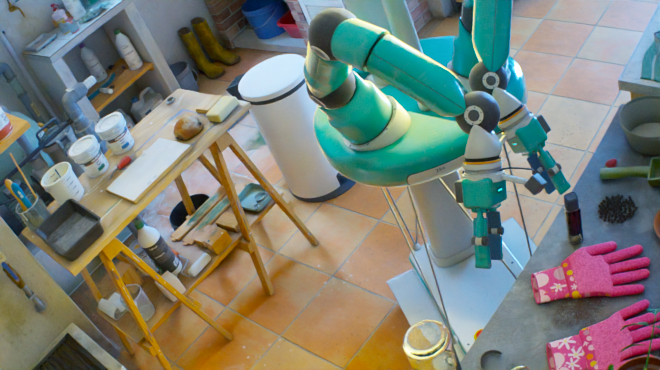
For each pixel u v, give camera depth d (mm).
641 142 1286
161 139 2326
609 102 2757
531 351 1090
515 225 2249
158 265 2438
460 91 1011
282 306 2593
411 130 1518
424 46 1779
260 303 2648
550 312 1134
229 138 2309
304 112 2733
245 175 3350
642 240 1161
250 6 4377
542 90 2994
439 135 1475
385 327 2334
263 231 2975
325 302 2528
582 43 3155
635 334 1011
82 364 2506
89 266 3186
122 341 2628
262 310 2615
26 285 2330
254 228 3014
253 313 2620
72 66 3813
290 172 2928
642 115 1371
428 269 2169
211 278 2865
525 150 1149
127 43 3676
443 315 2021
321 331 2427
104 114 4046
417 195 1964
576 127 2722
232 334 2574
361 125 1476
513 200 2556
